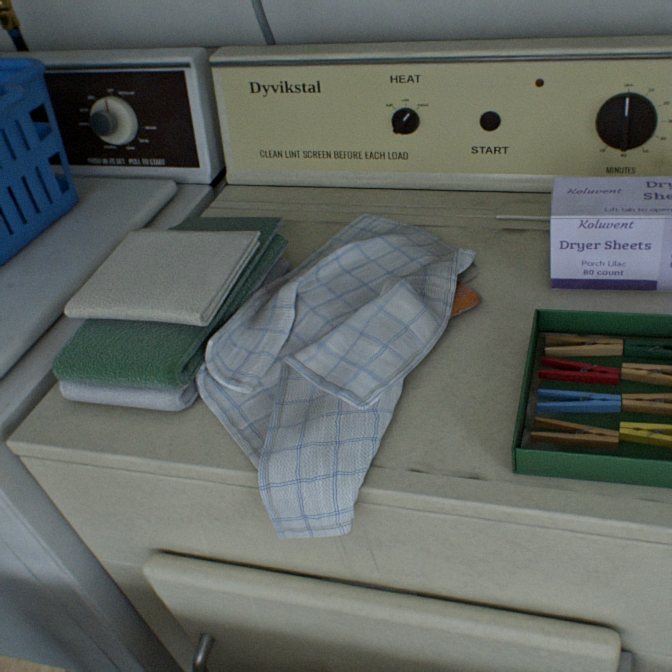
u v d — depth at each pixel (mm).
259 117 1055
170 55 1056
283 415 720
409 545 697
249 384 754
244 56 1022
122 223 1004
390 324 751
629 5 1033
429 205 1001
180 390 733
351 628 774
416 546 696
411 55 963
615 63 907
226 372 762
